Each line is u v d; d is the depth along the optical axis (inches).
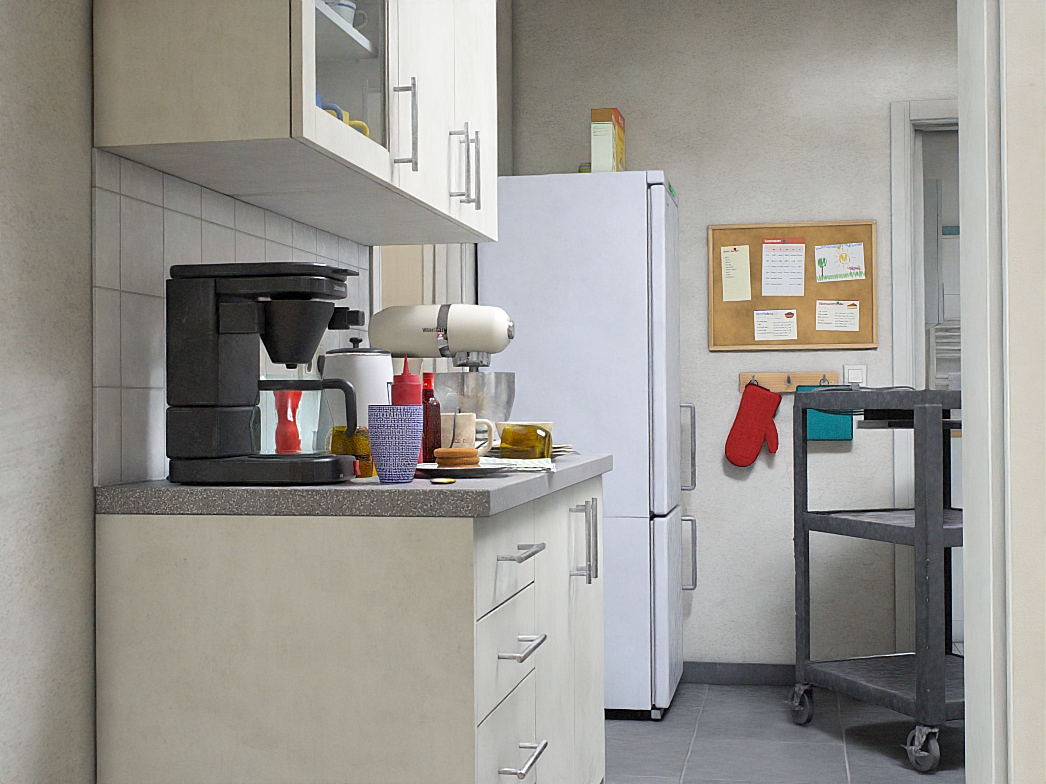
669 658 175.65
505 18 200.72
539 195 177.93
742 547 198.22
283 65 79.10
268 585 79.02
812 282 196.23
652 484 175.28
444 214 111.72
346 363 96.00
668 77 200.82
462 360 122.51
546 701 98.78
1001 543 29.28
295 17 79.06
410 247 211.40
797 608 171.90
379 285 136.49
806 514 170.09
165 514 80.34
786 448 197.13
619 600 175.50
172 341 82.10
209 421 81.61
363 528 77.96
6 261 72.50
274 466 80.80
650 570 175.76
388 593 77.64
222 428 82.39
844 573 195.43
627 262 175.65
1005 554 29.19
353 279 128.90
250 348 86.77
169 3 80.49
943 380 318.15
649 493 175.43
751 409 195.50
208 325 81.67
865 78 195.42
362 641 77.91
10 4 73.09
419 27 103.95
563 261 177.25
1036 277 28.74
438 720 77.02
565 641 107.20
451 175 113.34
